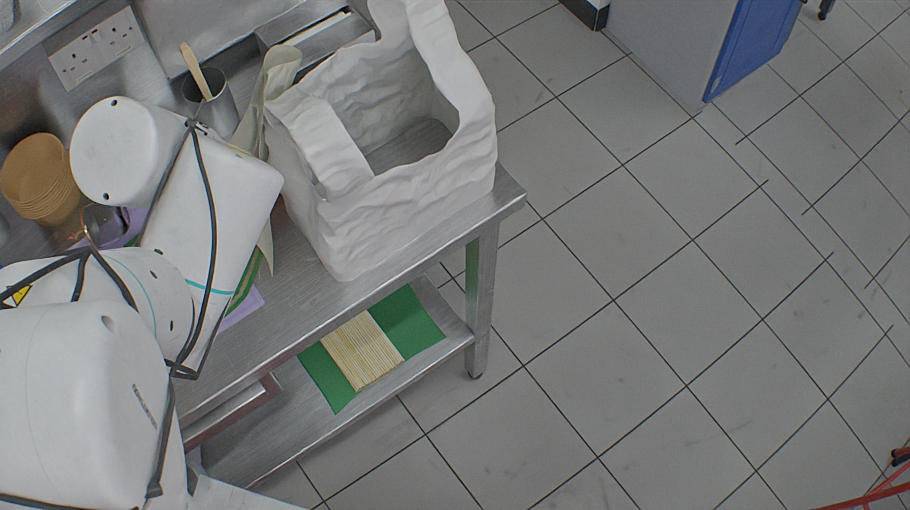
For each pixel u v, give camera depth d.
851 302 2.019
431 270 2.093
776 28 2.158
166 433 0.327
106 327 0.296
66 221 1.148
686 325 2.006
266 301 1.082
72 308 0.302
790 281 2.055
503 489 1.826
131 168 0.636
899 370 1.915
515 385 1.945
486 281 1.418
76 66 1.047
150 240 0.660
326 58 1.144
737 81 2.291
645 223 2.146
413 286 1.690
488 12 2.510
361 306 1.097
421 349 1.624
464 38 2.458
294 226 1.135
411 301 1.673
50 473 0.271
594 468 1.843
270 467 1.513
